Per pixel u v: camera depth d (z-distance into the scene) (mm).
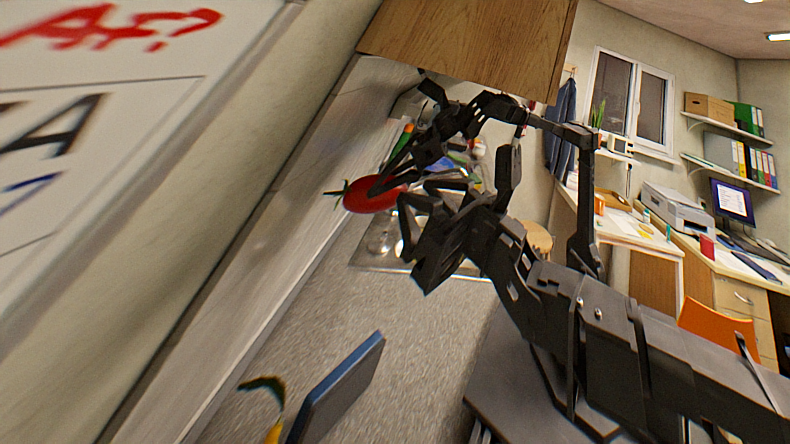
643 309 265
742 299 1664
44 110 101
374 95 475
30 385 160
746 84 3101
